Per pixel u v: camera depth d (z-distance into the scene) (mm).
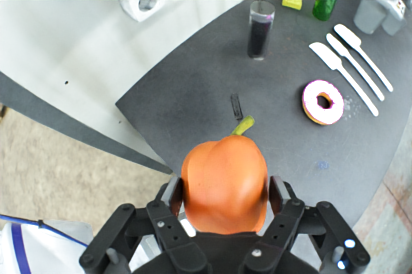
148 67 501
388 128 432
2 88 194
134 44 406
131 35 380
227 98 477
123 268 81
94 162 1404
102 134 534
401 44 498
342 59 487
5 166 1472
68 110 378
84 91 384
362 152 425
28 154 1473
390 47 494
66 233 282
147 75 507
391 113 441
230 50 508
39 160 1447
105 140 564
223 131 459
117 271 79
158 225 98
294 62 490
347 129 441
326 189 413
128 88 499
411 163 1218
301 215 112
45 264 221
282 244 83
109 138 575
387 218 1143
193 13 464
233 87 482
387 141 424
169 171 1283
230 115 467
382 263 1047
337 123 446
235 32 522
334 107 422
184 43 523
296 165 431
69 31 255
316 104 425
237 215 141
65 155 1436
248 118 195
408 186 1176
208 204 147
